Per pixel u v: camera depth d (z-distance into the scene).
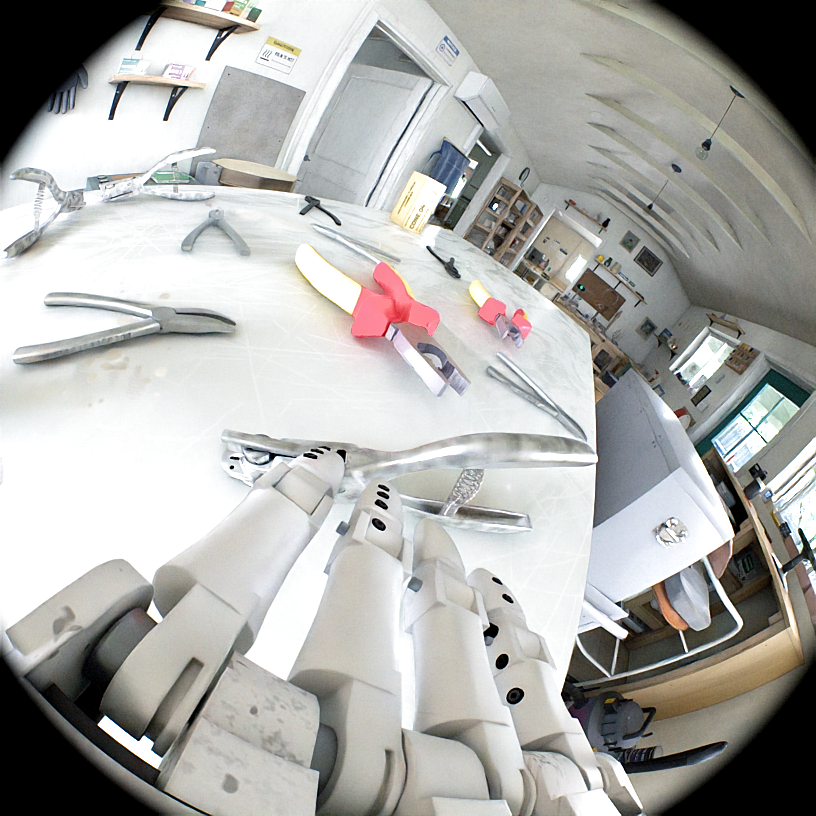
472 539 0.150
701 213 2.016
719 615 0.935
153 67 0.413
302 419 0.152
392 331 0.215
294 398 0.159
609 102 1.370
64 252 0.127
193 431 0.116
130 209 0.208
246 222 0.296
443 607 0.052
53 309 0.101
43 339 0.089
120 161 0.638
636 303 4.538
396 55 1.606
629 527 0.506
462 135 2.176
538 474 0.219
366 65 1.749
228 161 0.988
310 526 0.050
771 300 1.488
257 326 0.183
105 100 0.374
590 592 0.601
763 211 1.011
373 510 0.073
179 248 0.201
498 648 0.053
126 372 0.113
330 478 0.070
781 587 0.487
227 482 0.110
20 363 0.071
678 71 0.644
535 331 0.531
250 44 0.605
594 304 4.940
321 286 0.235
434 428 0.198
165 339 0.138
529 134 2.641
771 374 1.620
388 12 0.770
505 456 0.106
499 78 1.606
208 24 0.386
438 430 0.198
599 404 0.962
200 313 0.151
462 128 2.091
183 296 0.167
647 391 0.751
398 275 0.294
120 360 0.114
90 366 0.102
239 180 0.936
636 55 0.720
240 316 0.182
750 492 0.963
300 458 0.071
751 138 0.645
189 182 0.852
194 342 0.148
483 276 0.665
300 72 0.896
